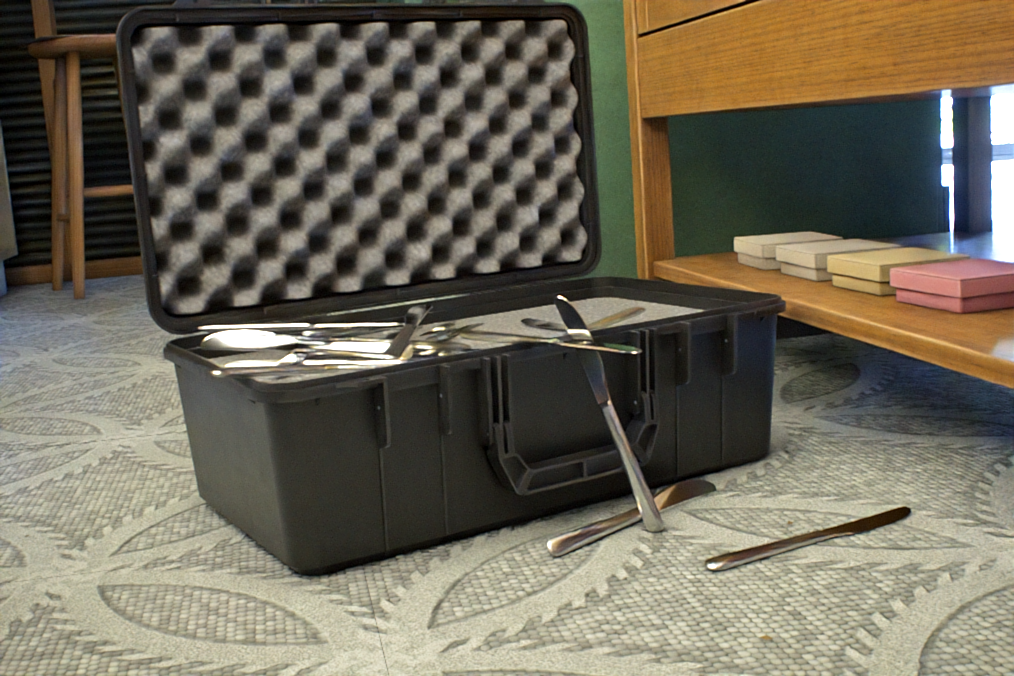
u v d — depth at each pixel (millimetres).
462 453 896
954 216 1604
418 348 1003
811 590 769
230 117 1092
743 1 1123
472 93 1213
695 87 1270
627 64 1482
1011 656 654
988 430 1115
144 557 926
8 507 1090
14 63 3246
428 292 1198
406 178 1190
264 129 1101
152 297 1055
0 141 2980
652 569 827
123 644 759
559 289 1258
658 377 984
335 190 1135
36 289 3105
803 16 1001
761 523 905
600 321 1030
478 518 914
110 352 1961
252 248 1098
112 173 3340
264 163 1094
